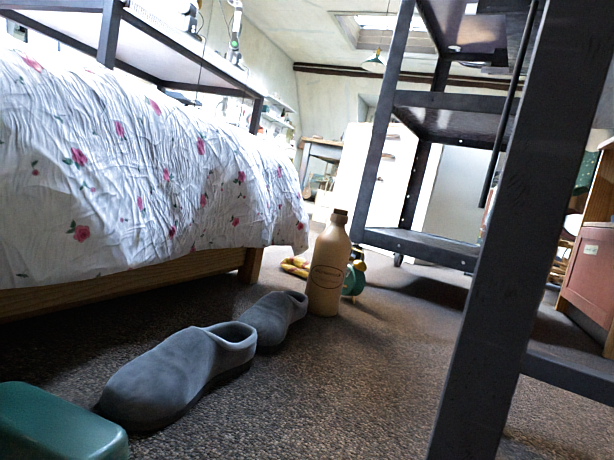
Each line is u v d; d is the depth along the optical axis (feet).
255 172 2.621
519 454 1.798
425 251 4.108
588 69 0.682
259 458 1.428
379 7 14.968
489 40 5.326
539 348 3.536
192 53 6.740
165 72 9.195
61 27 7.197
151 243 1.886
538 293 0.720
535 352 1.870
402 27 4.197
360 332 2.979
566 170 0.698
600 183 5.279
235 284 3.555
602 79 0.672
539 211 0.718
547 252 0.713
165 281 2.675
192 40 6.479
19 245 1.301
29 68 1.435
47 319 2.149
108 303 2.537
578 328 4.695
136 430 1.415
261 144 3.323
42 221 1.335
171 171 2.018
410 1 4.153
